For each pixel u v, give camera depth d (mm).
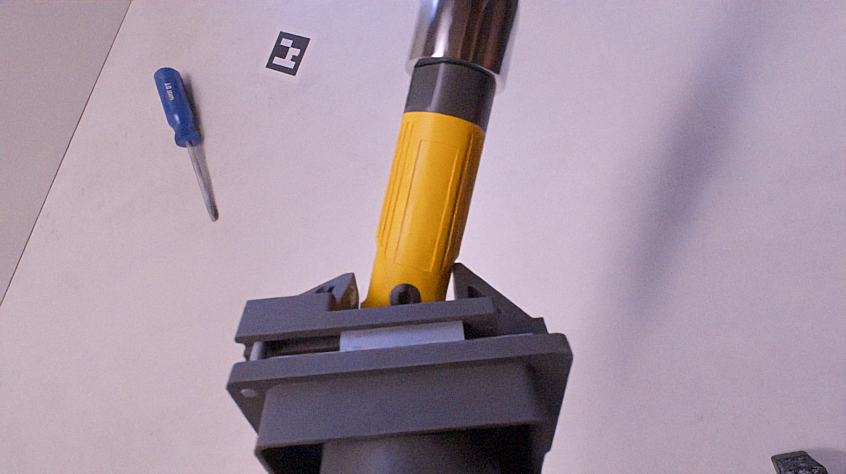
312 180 556
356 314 147
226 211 596
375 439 122
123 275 646
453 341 139
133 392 609
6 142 656
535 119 471
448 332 142
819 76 390
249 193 587
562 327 434
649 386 402
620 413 407
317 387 132
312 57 583
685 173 416
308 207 553
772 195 390
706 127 415
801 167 385
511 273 458
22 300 716
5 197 682
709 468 378
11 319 719
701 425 384
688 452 385
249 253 574
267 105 597
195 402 571
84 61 702
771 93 401
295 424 123
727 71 415
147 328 616
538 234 454
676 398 394
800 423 362
